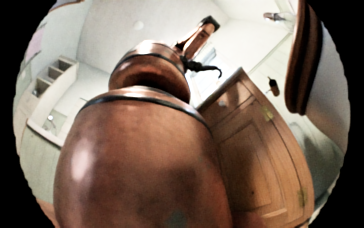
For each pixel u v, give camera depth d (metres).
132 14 1.139
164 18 1.296
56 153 0.314
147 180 0.082
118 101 0.134
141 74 0.320
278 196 0.175
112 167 0.078
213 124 0.514
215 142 0.464
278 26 0.534
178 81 0.369
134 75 0.318
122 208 0.057
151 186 0.080
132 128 0.112
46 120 0.627
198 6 1.166
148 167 0.090
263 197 0.210
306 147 0.302
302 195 0.103
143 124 0.120
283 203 0.147
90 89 1.384
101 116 0.114
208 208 0.088
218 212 0.092
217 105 0.534
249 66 0.825
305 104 0.118
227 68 1.290
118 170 0.078
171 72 0.344
